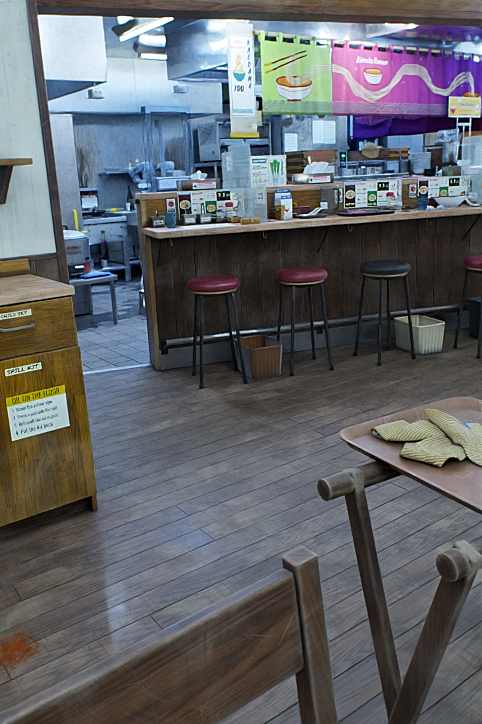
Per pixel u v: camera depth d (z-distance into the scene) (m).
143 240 4.010
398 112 6.090
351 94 5.699
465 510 2.298
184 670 0.591
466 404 1.140
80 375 2.264
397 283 4.570
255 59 5.819
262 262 4.209
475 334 4.526
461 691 1.512
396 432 0.999
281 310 4.031
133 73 7.265
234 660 0.625
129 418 3.342
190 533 2.238
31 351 2.146
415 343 4.204
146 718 0.571
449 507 2.324
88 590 1.953
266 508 2.379
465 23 4.742
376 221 4.022
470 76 6.575
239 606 0.625
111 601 1.897
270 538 2.183
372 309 4.554
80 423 2.298
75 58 4.824
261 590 0.641
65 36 4.753
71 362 2.236
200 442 2.997
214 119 8.951
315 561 0.675
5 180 2.320
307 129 8.926
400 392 3.529
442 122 7.490
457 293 4.752
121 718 0.556
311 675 0.680
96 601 1.900
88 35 4.849
